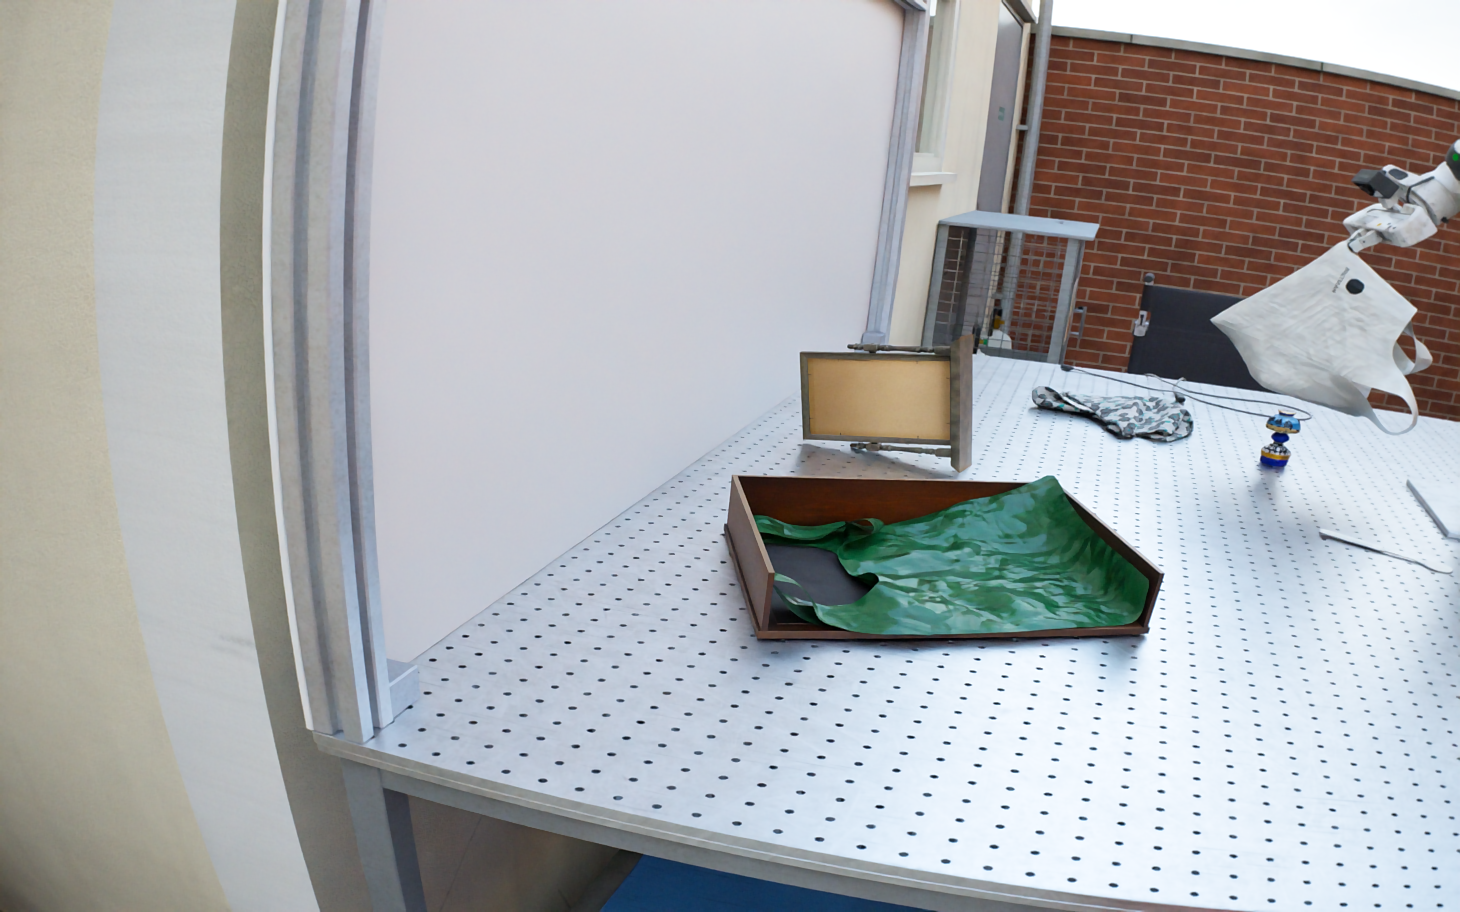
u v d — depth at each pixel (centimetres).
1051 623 96.9
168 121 63.9
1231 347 335.9
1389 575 115.2
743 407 156.4
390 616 81.2
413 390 77.9
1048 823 68.4
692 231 122.3
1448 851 62.1
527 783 70.1
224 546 75.5
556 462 103.3
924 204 302.7
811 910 132.5
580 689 83.2
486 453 90.2
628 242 106.9
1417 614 104.3
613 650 90.0
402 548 81.0
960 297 409.6
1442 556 122.1
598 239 100.5
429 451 81.8
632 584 103.4
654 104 104.3
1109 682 88.7
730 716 80.8
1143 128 493.6
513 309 88.9
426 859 110.2
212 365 69.7
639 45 97.6
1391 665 92.4
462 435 85.9
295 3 53.6
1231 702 85.5
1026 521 117.4
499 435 91.7
